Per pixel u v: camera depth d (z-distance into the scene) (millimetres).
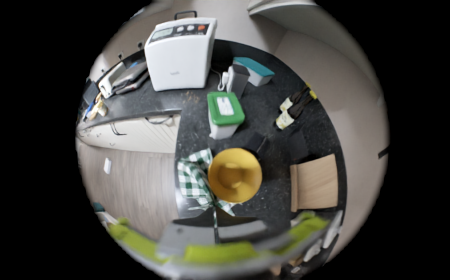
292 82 429
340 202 114
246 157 231
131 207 423
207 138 281
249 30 339
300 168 292
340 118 191
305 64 300
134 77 209
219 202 201
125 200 415
